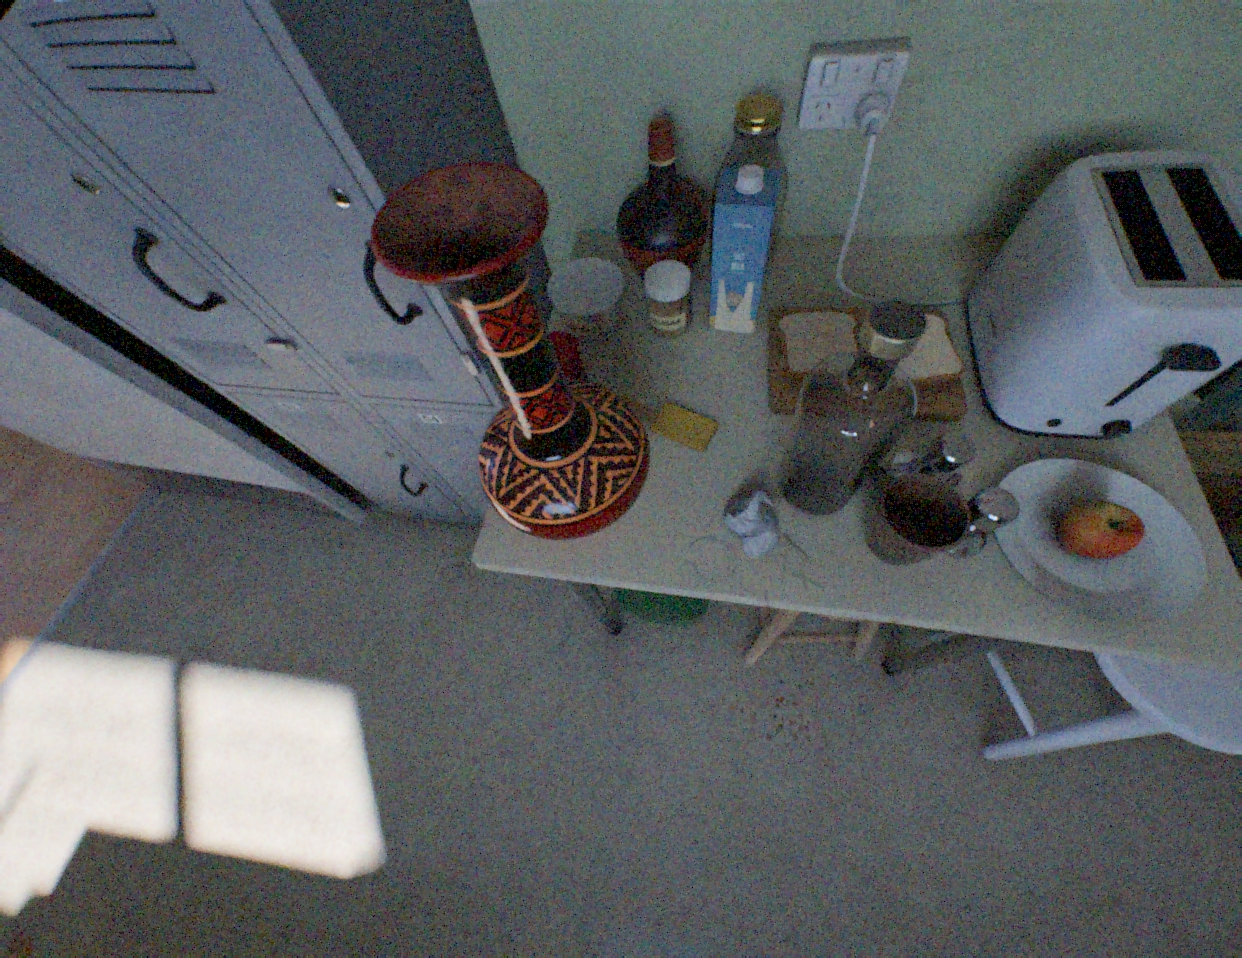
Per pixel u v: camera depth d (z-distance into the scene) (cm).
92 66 43.7
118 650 137.2
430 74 55.2
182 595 143.1
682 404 67.4
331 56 42.6
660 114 68.8
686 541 58.1
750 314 68.7
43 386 98.3
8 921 110.8
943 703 112.2
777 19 58.4
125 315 75.7
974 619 51.1
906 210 75.3
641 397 68.6
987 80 60.7
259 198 52.5
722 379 68.7
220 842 113.6
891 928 96.0
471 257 33.9
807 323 66.3
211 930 106.5
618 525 59.8
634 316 76.0
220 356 81.4
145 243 59.6
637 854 104.6
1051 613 50.7
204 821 115.9
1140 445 58.4
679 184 68.2
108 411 103.7
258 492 138.7
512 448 49.5
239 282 64.7
